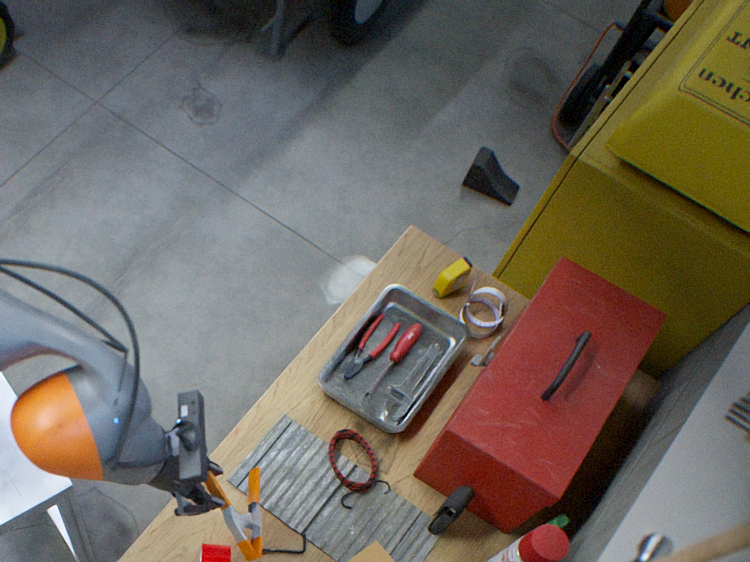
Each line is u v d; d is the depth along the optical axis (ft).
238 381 7.877
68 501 5.104
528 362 4.052
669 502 2.862
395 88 9.296
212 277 8.282
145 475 3.109
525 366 4.043
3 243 8.307
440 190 8.812
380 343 4.762
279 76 9.277
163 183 8.669
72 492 4.956
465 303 4.852
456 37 9.623
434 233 8.607
